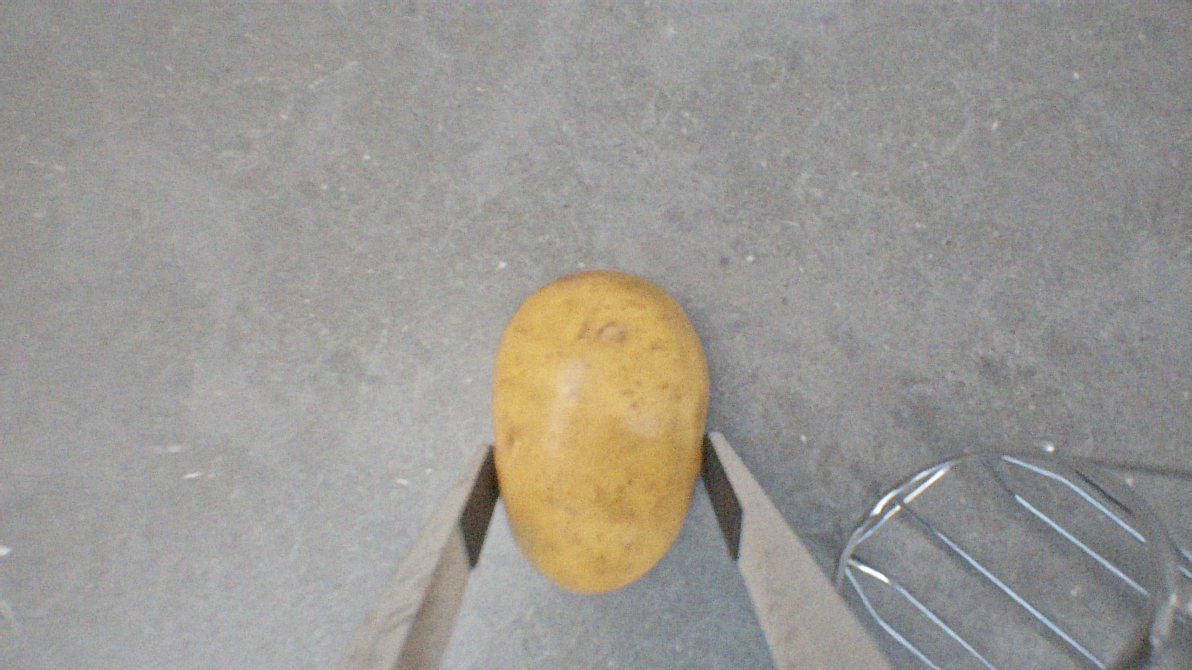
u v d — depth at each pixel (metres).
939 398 0.156
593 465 0.097
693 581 0.155
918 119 0.172
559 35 0.191
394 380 0.176
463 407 0.172
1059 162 0.164
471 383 0.173
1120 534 0.145
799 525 0.155
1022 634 0.144
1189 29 0.167
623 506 0.100
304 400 0.178
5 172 0.208
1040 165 0.165
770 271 0.168
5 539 0.181
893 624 0.148
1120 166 0.162
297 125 0.197
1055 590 0.145
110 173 0.202
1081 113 0.166
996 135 0.168
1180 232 0.157
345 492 0.171
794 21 0.182
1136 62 0.167
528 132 0.186
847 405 0.159
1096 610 0.143
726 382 0.164
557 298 0.107
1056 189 0.163
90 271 0.196
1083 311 0.156
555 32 0.192
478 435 0.169
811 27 0.181
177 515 0.176
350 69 0.199
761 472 0.158
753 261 0.170
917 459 0.154
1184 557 0.095
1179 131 0.162
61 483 0.182
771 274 0.168
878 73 0.176
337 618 0.164
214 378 0.183
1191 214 0.158
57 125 0.209
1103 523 0.146
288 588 0.168
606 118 0.184
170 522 0.176
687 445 0.107
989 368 0.156
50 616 0.175
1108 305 0.156
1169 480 0.146
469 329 0.176
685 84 0.183
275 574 0.169
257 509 0.173
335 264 0.185
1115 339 0.154
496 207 0.182
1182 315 0.153
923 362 0.159
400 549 0.166
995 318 0.159
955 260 0.163
